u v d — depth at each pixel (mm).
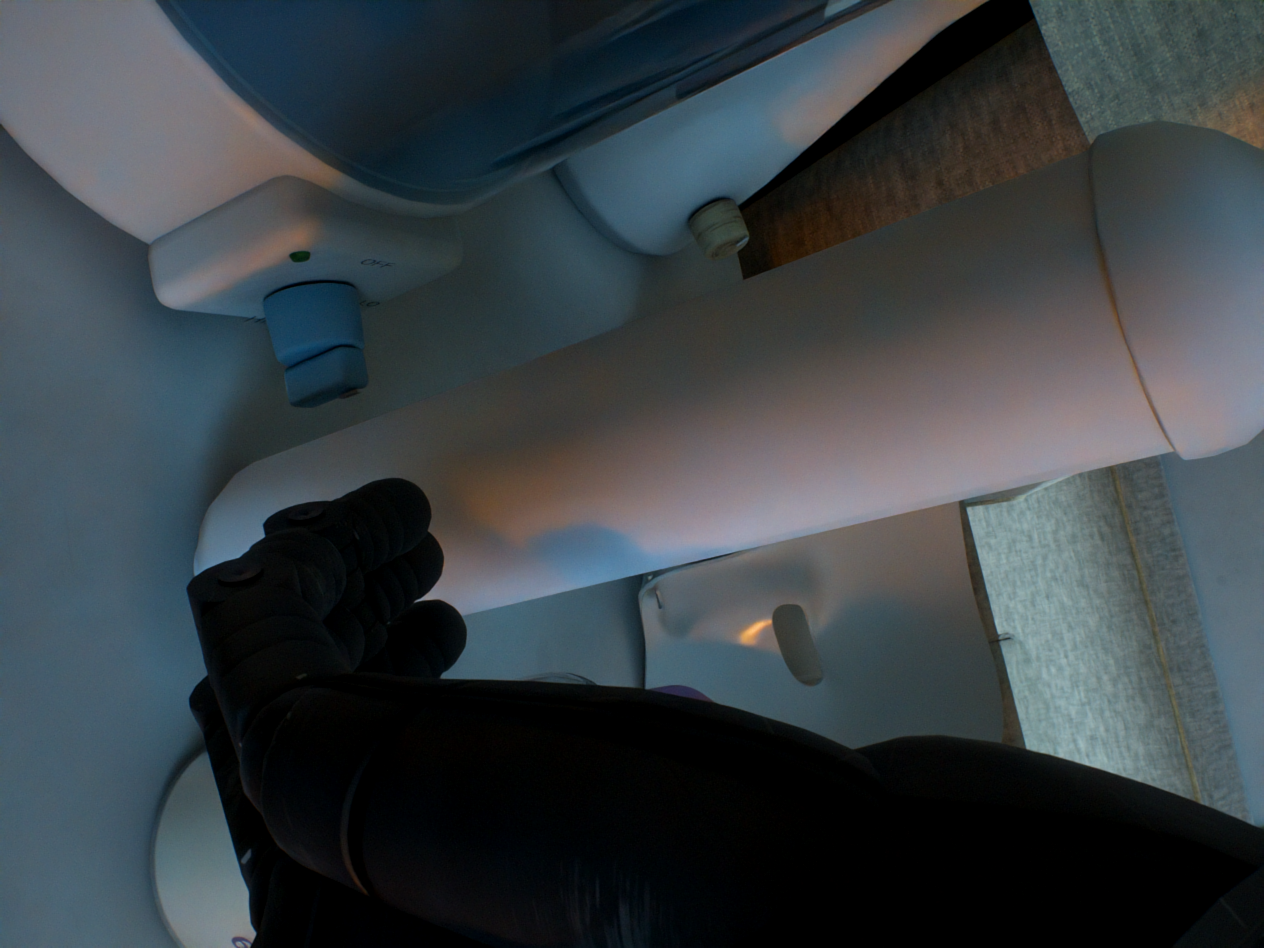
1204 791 1204
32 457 276
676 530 220
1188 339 167
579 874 80
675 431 210
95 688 276
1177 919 64
